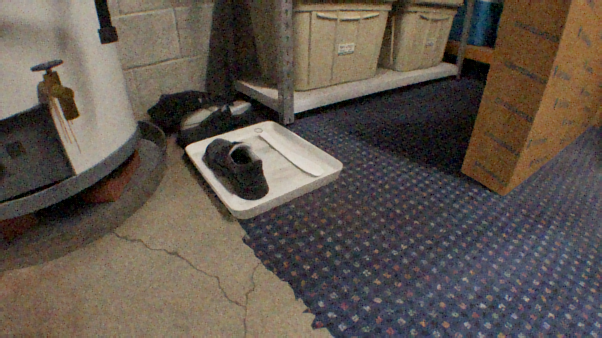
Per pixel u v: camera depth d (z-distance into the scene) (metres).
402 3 1.133
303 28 0.904
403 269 0.492
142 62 1.019
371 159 0.804
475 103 1.221
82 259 0.507
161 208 0.641
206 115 0.994
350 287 0.466
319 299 0.448
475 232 0.559
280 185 0.695
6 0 0.330
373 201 0.651
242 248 0.545
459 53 1.500
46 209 0.627
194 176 0.750
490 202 0.638
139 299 0.443
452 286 0.456
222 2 1.057
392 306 0.432
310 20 0.894
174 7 0.994
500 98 0.592
